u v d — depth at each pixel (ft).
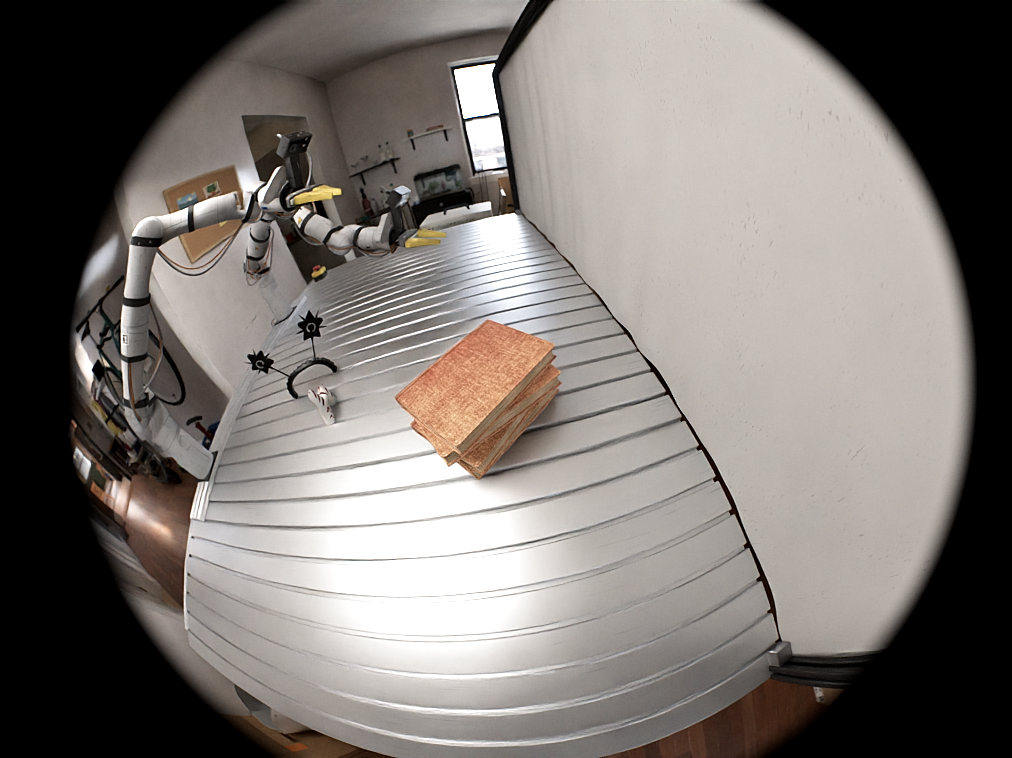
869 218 0.189
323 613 0.822
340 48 2.355
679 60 0.410
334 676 0.574
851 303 0.344
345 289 3.337
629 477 1.214
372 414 1.722
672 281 1.213
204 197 1.692
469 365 1.343
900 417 0.210
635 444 1.321
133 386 0.569
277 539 1.088
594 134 1.289
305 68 2.433
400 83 5.149
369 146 6.772
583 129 1.360
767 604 0.616
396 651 0.735
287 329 2.942
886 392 0.262
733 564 0.812
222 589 0.740
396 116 6.176
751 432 0.878
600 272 2.074
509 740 0.422
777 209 0.482
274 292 2.755
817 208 0.340
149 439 3.718
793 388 0.632
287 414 1.806
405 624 0.834
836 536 0.390
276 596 0.832
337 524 1.179
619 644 0.710
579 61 0.911
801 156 0.294
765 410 0.785
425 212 8.342
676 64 0.437
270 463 1.483
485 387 1.234
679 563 0.893
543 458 1.352
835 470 0.443
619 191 1.328
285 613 0.771
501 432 1.274
